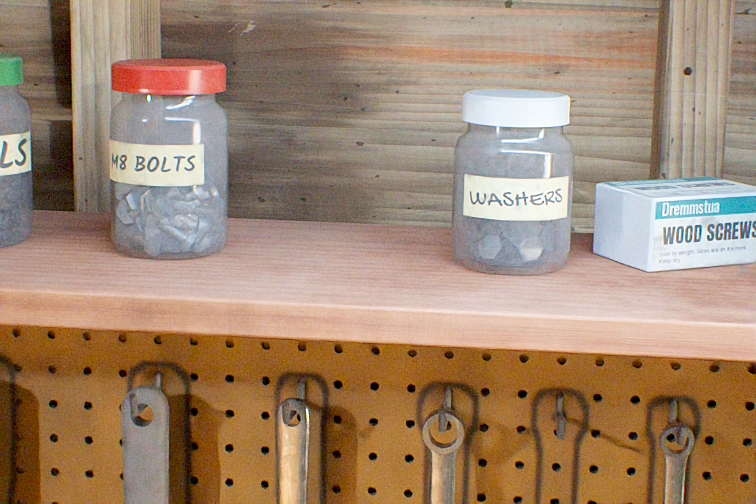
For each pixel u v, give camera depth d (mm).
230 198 1133
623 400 1005
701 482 1011
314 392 1028
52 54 1124
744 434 1001
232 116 1122
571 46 1080
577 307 793
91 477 1059
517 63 1088
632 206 892
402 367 1017
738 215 902
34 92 1134
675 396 1001
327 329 793
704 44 979
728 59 980
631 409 1006
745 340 770
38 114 1138
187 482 1051
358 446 1032
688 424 1004
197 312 799
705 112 988
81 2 1018
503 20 1081
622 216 902
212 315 798
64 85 1130
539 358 1006
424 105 1103
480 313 782
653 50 1074
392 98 1105
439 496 989
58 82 1130
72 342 1040
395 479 1034
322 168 1119
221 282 833
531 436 1017
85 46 1024
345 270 871
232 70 1112
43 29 1120
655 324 773
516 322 781
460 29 1086
